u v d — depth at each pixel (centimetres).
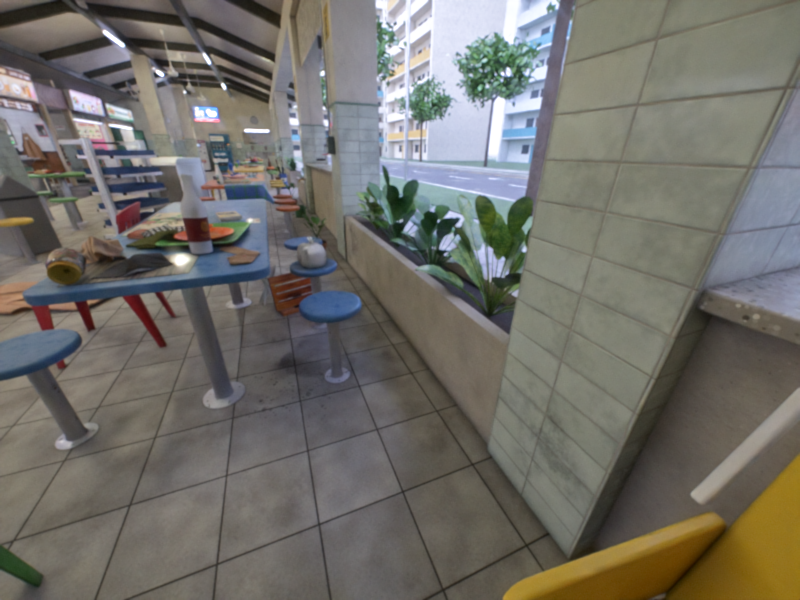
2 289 254.2
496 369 116.2
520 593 32.5
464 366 138.2
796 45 40.7
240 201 239.3
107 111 1240.7
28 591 85.5
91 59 970.5
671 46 52.6
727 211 49.3
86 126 1218.3
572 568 33.8
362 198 289.7
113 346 191.6
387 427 138.0
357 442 130.7
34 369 105.5
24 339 118.2
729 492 62.4
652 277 60.8
